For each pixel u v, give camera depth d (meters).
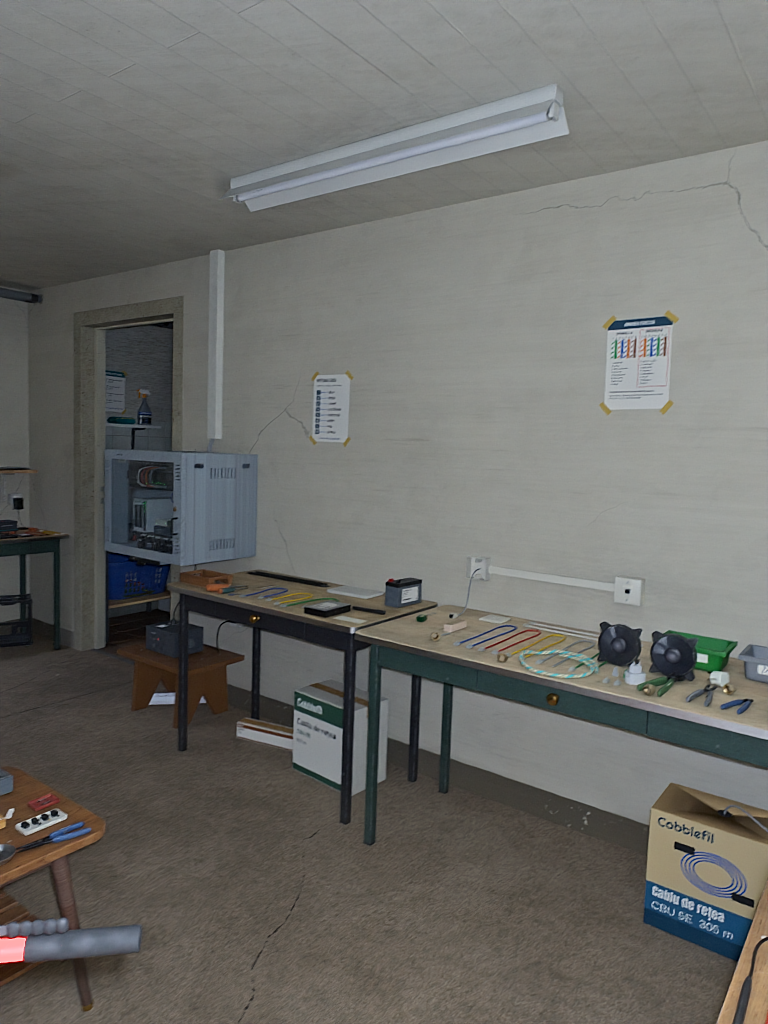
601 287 2.419
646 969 1.883
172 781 2.830
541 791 2.644
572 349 2.491
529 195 2.559
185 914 2.037
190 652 3.514
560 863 2.358
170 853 2.335
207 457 3.216
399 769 3.007
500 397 2.667
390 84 1.859
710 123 2.011
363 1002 1.737
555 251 2.511
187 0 1.535
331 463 3.183
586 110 1.961
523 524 2.635
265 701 3.515
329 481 3.195
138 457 3.295
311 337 3.218
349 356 3.092
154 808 2.617
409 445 2.925
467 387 2.749
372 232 2.985
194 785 2.803
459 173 2.438
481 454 2.727
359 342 3.055
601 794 2.506
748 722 1.670
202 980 1.790
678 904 2.008
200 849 2.364
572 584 2.515
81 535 4.443
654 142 2.145
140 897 2.106
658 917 2.044
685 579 2.302
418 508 2.913
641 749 2.414
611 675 1.991
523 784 2.687
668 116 1.979
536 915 2.088
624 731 2.446
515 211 2.594
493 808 2.706
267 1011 1.699
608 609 2.459
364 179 2.310
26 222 3.175
